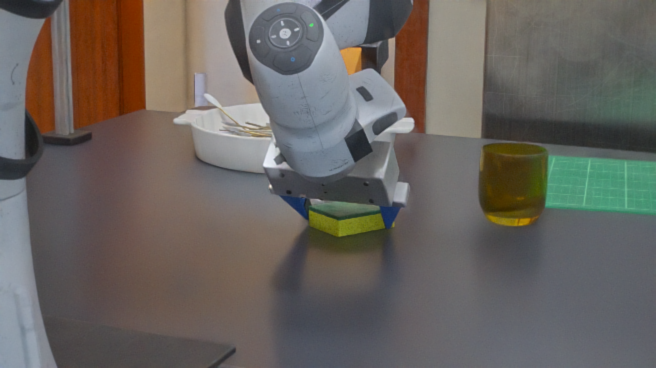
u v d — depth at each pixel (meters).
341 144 1.163
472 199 1.483
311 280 1.160
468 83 2.708
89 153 1.722
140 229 1.331
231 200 1.464
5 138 0.773
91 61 3.001
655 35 1.844
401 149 1.776
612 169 1.649
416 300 1.105
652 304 1.102
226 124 1.728
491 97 1.961
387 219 1.315
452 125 2.743
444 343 0.999
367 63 1.280
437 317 1.061
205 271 1.184
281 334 1.015
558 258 1.241
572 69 1.902
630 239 1.315
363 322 1.046
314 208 1.339
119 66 4.957
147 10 4.881
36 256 1.226
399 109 1.197
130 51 4.908
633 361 0.964
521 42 1.924
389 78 4.898
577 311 1.081
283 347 0.986
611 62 1.877
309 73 1.069
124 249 1.255
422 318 1.058
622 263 1.227
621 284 1.159
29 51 0.777
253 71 1.088
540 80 1.925
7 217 0.784
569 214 1.417
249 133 1.697
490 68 1.952
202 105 4.900
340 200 1.270
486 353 0.978
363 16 1.145
